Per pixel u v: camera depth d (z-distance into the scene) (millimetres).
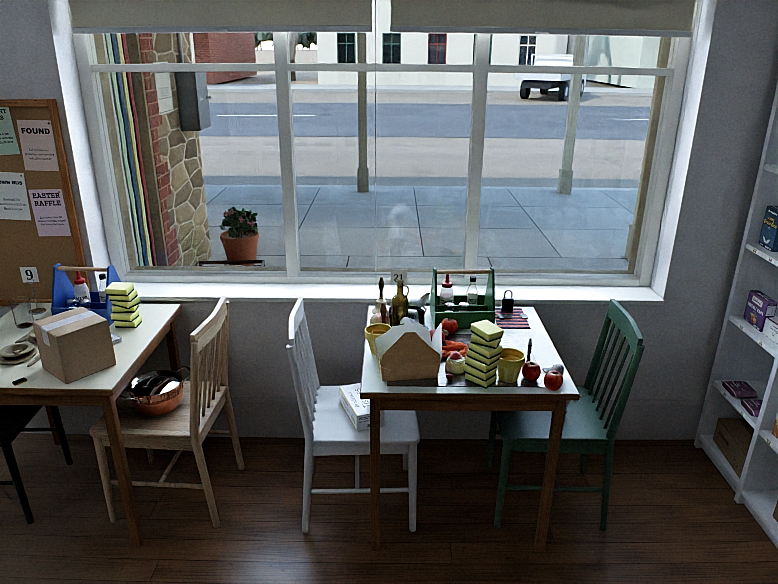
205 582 2221
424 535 2452
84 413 3016
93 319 2145
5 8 2311
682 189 2585
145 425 2364
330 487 2717
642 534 2454
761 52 2360
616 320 2430
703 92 2421
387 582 2232
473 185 2737
